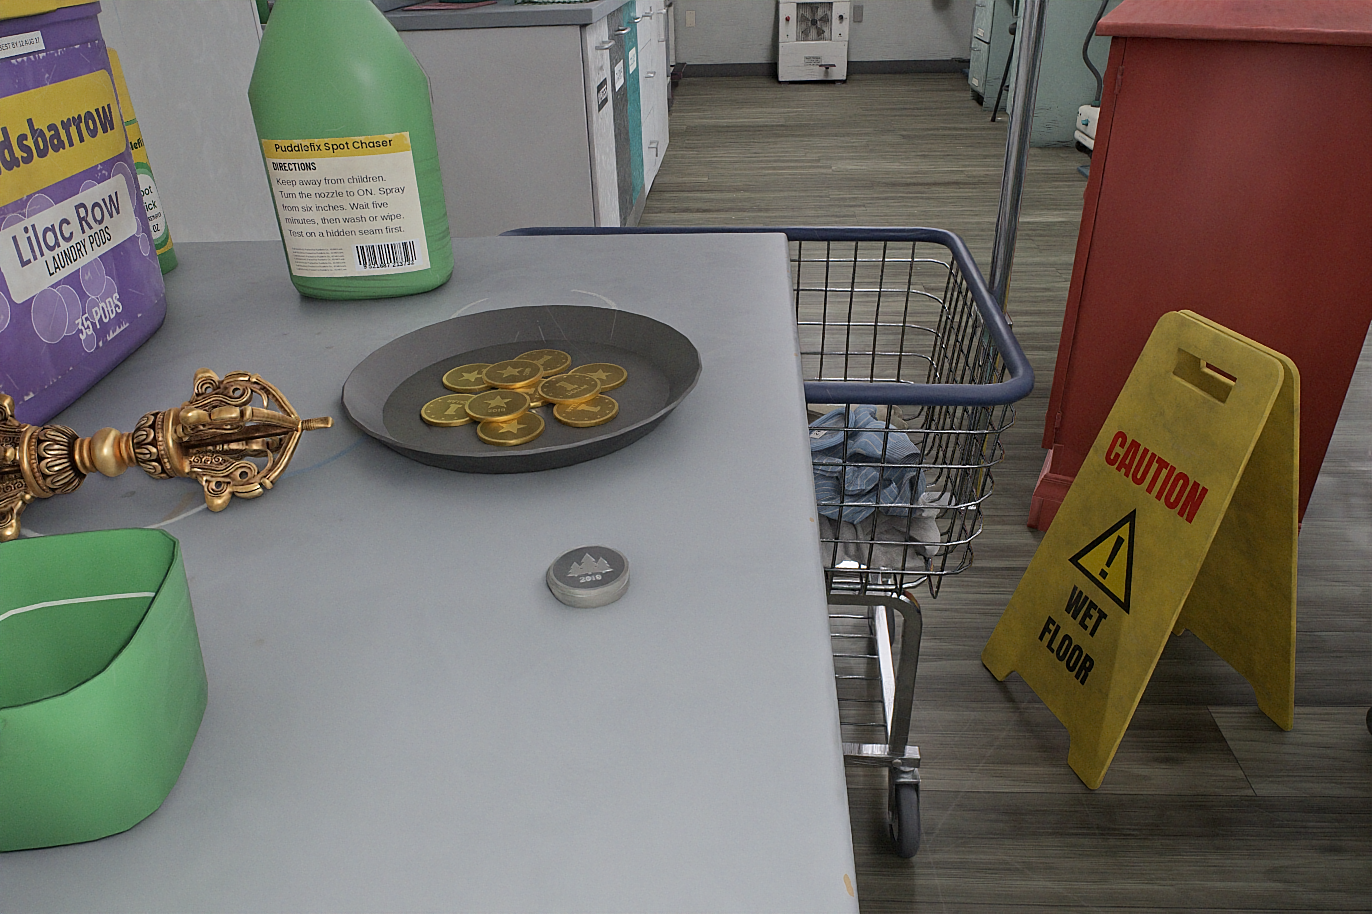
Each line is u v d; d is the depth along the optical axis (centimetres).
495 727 24.0
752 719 24.0
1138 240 157.6
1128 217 156.7
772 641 26.5
